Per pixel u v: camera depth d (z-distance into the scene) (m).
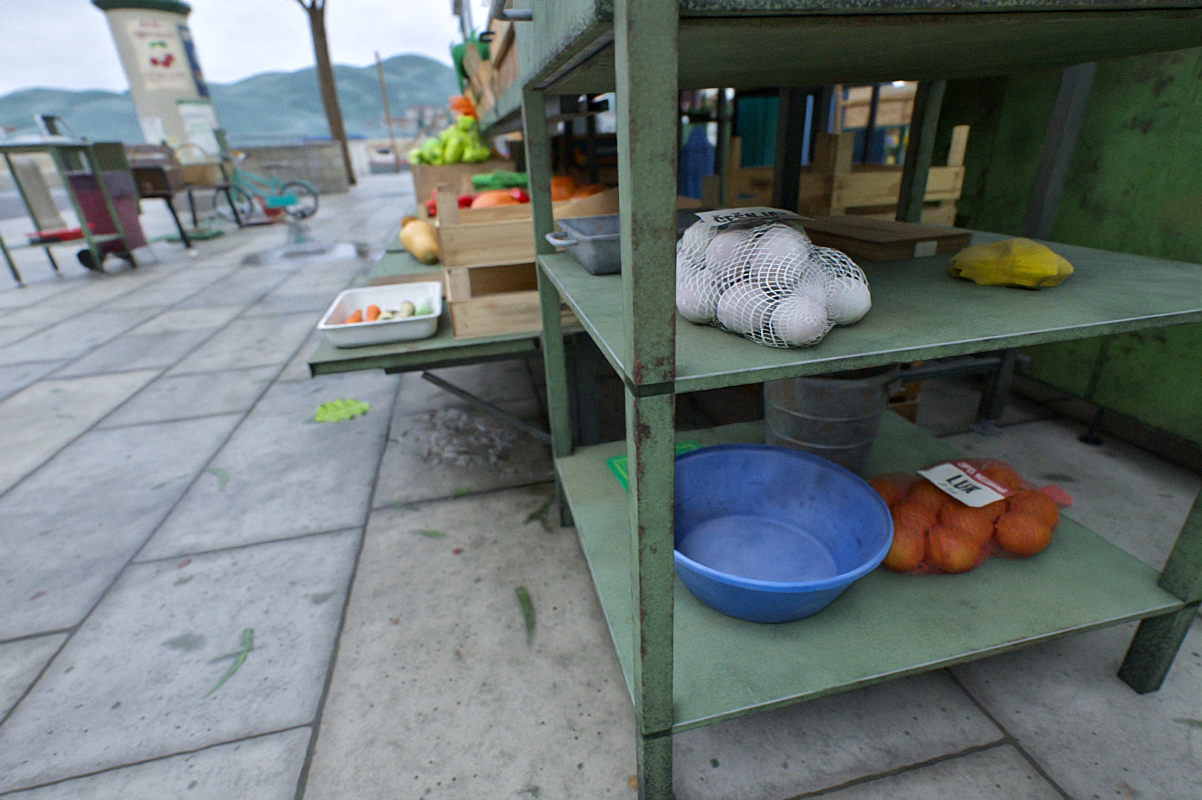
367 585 0.978
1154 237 1.093
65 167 4.215
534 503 1.178
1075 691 0.740
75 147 3.670
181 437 1.538
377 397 1.727
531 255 0.984
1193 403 1.068
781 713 0.728
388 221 6.095
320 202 8.949
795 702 0.582
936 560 0.717
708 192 1.022
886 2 0.346
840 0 0.339
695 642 0.645
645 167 0.346
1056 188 1.135
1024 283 0.570
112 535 1.146
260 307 2.835
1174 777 0.641
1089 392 1.246
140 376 1.993
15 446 1.534
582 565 0.999
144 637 0.896
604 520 0.860
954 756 0.671
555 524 1.110
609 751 0.693
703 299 0.492
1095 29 0.433
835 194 1.131
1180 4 0.389
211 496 1.261
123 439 1.543
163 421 1.638
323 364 0.954
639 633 0.503
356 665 0.827
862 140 4.702
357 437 1.490
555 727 0.725
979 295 0.567
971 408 1.481
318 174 10.180
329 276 3.481
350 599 0.950
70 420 1.675
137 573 1.036
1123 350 1.170
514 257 0.980
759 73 0.611
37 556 1.096
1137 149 1.102
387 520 1.148
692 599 0.705
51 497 1.289
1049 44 0.506
